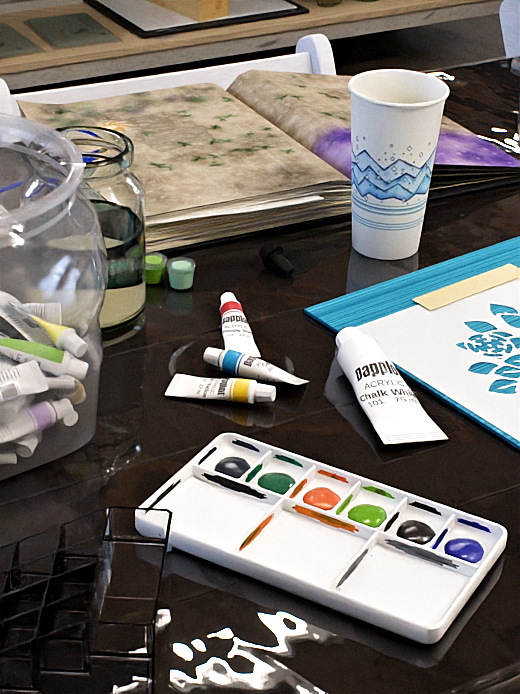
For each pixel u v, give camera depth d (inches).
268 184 56.92
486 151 62.76
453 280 53.64
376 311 51.44
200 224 55.39
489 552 40.06
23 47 137.96
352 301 52.00
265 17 147.14
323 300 52.48
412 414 45.31
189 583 38.85
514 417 45.86
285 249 55.83
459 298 52.30
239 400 46.06
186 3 145.28
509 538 41.01
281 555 39.62
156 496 40.98
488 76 72.91
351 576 38.97
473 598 38.75
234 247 55.82
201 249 55.58
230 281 53.46
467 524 40.79
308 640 37.12
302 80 67.03
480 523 40.56
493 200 60.33
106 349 49.01
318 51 74.33
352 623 37.73
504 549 40.58
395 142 52.67
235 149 59.73
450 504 42.27
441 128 64.60
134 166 57.87
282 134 61.37
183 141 60.23
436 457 44.28
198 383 46.65
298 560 39.46
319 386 47.50
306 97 64.53
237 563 38.90
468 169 60.36
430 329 50.44
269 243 54.13
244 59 163.34
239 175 57.50
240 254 55.34
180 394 46.45
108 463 43.40
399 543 39.82
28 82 135.80
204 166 58.14
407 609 37.92
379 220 54.46
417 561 39.62
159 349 49.14
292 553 39.71
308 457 44.03
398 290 52.83
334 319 50.84
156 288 52.80
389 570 39.24
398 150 52.83
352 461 43.94
